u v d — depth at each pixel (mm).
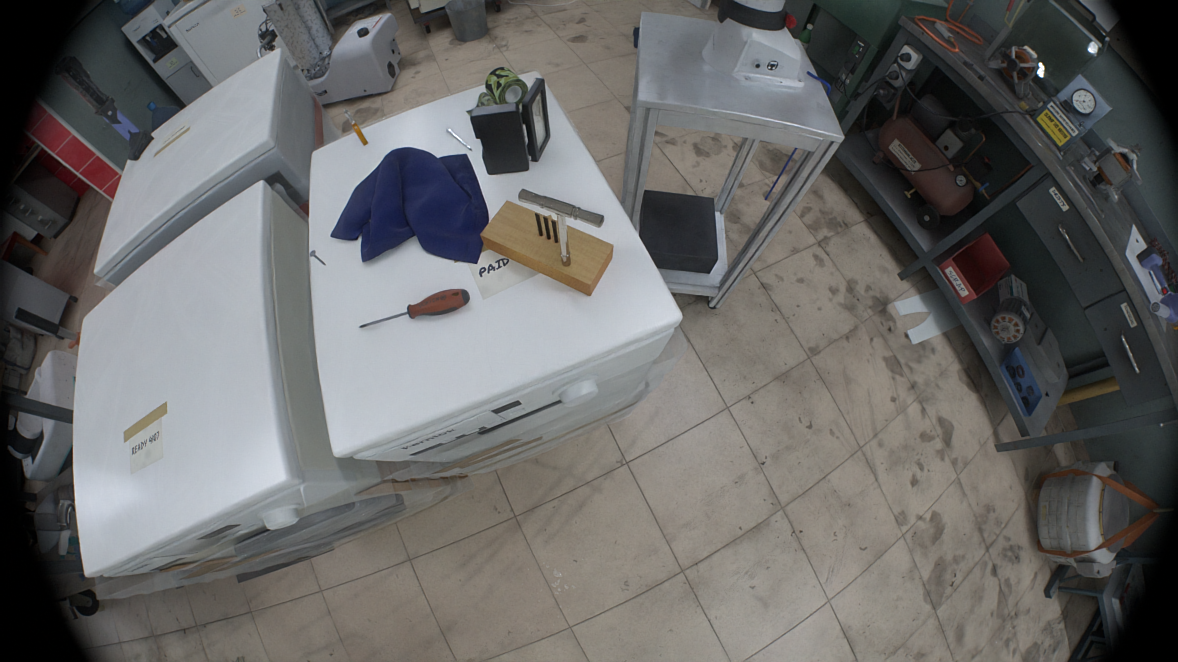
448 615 966
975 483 1106
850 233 1517
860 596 983
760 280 1409
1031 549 972
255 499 333
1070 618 800
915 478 1128
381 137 535
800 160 683
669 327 438
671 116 607
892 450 1170
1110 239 540
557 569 1037
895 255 1490
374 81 1723
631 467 1156
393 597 974
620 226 471
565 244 373
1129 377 552
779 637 950
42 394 735
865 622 946
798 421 1213
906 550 1032
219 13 1354
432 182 471
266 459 346
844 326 1348
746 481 1141
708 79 611
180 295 421
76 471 297
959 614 914
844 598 985
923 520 1068
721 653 936
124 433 334
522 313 425
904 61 935
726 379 1265
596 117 1725
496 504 1104
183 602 845
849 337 1331
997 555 985
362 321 417
